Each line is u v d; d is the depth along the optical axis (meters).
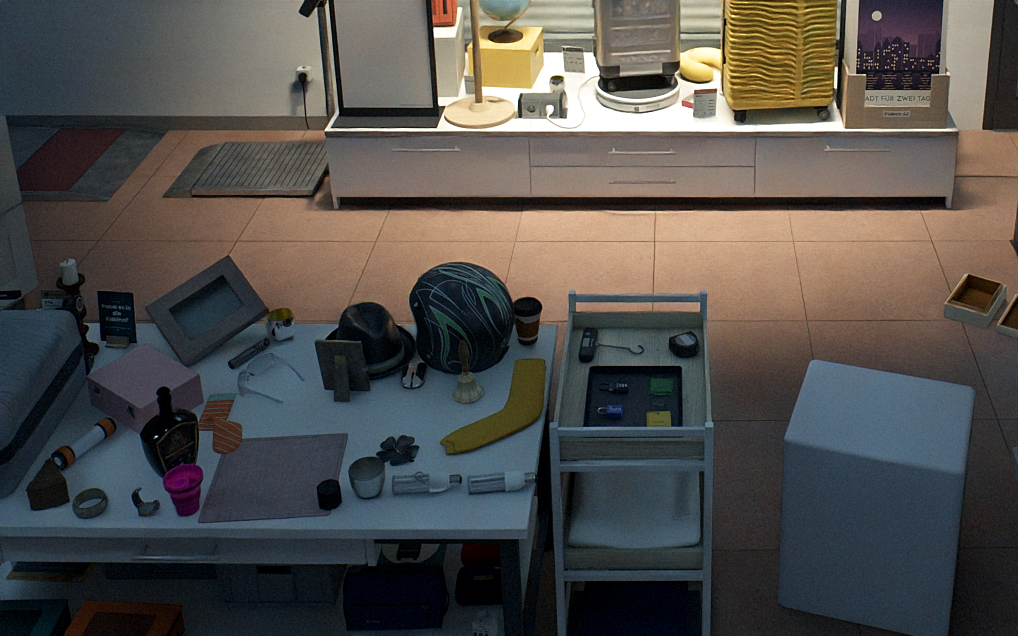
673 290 5.101
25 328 3.132
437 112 5.674
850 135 5.595
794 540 3.466
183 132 6.440
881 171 5.660
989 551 3.767
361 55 5.582
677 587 3.366
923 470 3.274
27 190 5.779
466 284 3.308
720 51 5.789
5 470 2.852
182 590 3.365
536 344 3.480
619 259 5.322
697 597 3.369
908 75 5.555
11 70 6.353
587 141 5.590
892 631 3.483
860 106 5.569
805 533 3.447
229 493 2.909
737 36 5.479
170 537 2.815
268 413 3.188
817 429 3.401
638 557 3.077
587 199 5.754
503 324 3.325
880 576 3.424
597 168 5.635
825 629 3.489
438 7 5.863
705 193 5.685
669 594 3.343
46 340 3.086
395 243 5.429
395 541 2.876
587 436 2.935
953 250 5.406
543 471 3.657
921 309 4.983
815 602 3.516
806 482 3.391
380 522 2.832
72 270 3.321
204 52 6.335
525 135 5.573
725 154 5.621
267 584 3.291
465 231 5.530
